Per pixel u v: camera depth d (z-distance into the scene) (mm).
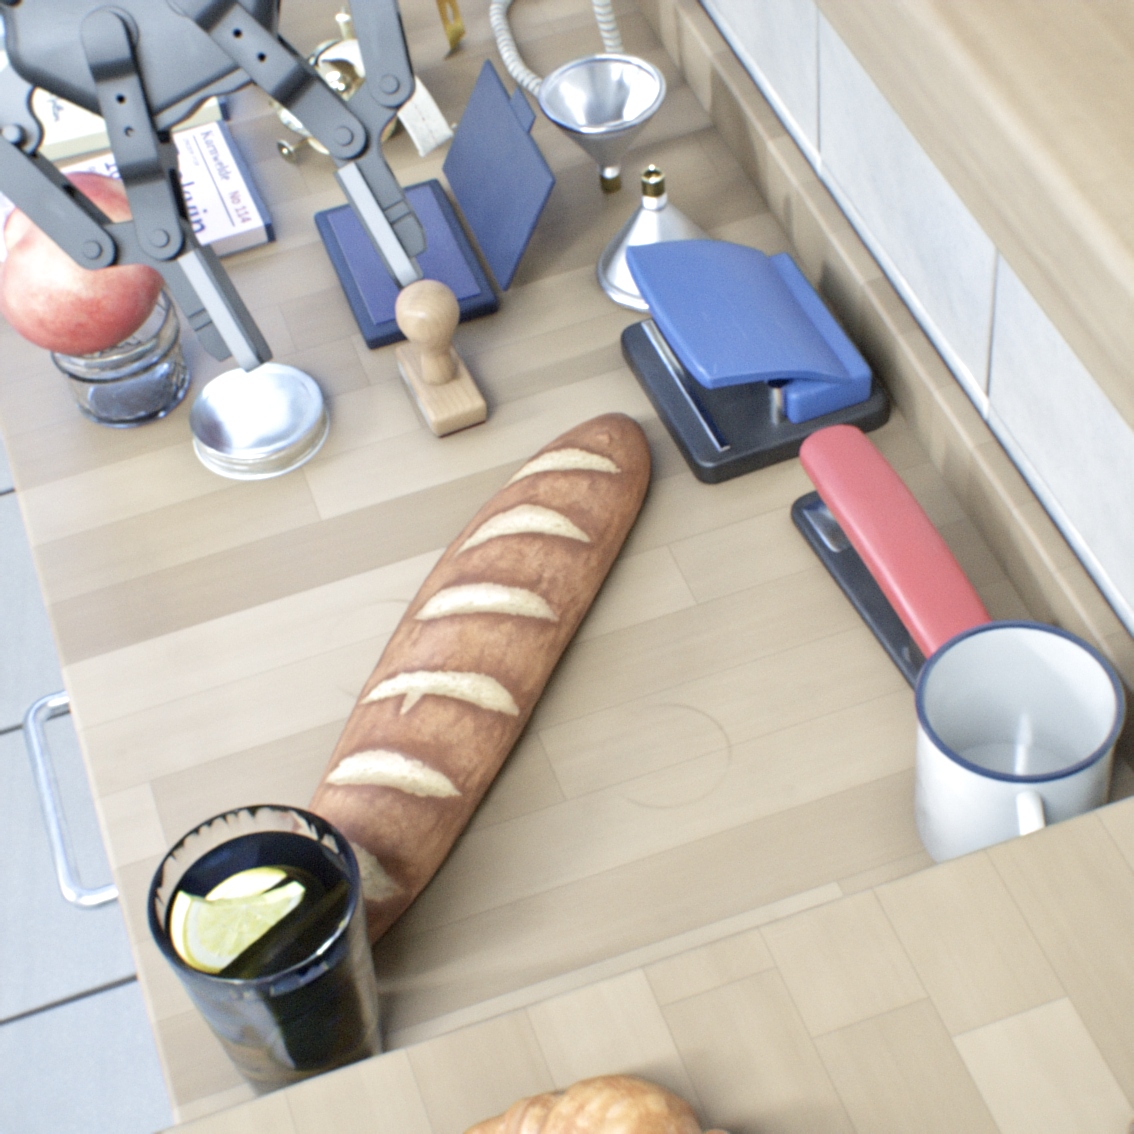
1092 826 789
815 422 1129
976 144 308
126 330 1135
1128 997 745
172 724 1064
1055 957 757
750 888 974
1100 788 924
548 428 1167
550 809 1011
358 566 1117
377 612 1097
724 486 1128
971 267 1033
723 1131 685
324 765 1039
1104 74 301
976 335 1054
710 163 1293
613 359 1196
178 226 631
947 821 941
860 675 1043
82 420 1205
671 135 1313
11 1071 1820
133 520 1153
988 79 303
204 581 1121
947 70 310
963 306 1059
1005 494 1041
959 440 1073
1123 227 281
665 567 1097
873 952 765
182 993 967
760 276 1151
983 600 1065
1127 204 284
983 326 1042
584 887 982
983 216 314
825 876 974
